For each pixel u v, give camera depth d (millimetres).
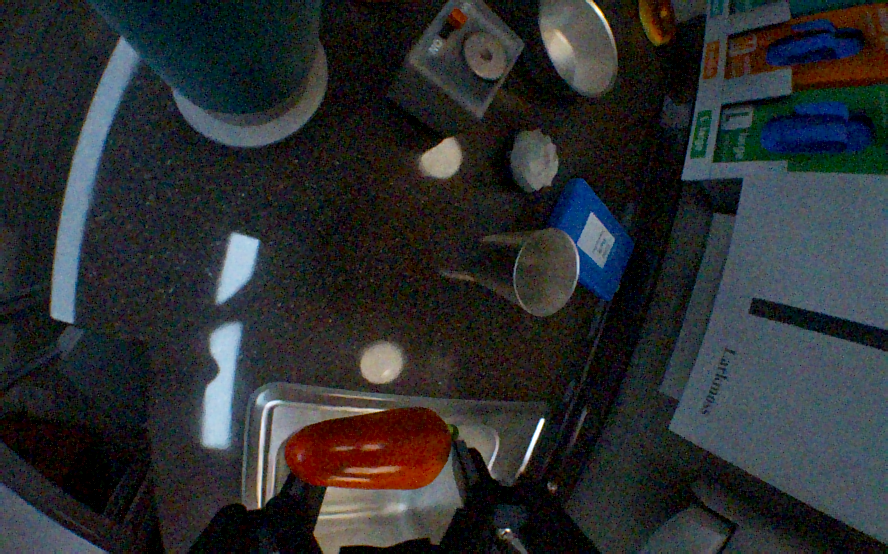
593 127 342
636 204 425
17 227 371
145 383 556
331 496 414
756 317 205
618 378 398
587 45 280
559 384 417
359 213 227
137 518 250
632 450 365
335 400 244
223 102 111
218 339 186
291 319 215
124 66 104
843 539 146
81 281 120
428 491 464
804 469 146
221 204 170
